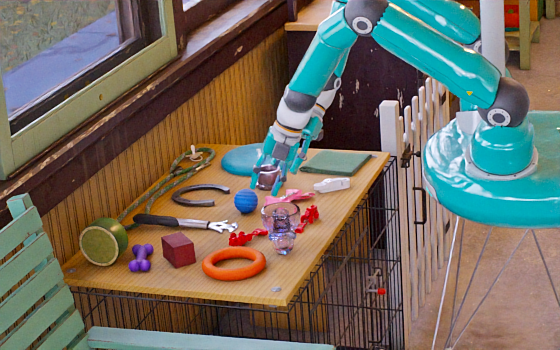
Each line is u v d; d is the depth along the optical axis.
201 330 3.738
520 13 6.031
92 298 3.055
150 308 3.273
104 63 3.144
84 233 2.750
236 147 3.440
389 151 3.358
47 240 2.434
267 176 3.109
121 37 3.413
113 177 3.133
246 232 2.884
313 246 2.780
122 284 2.674
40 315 2.364
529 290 3.898
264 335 3.769
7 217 2.623
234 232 2.889
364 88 4.080
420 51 2.431
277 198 3.036
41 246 2.411
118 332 2.504
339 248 4.202
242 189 2.982
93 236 2.746
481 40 2.656
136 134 3.202
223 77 3.800
